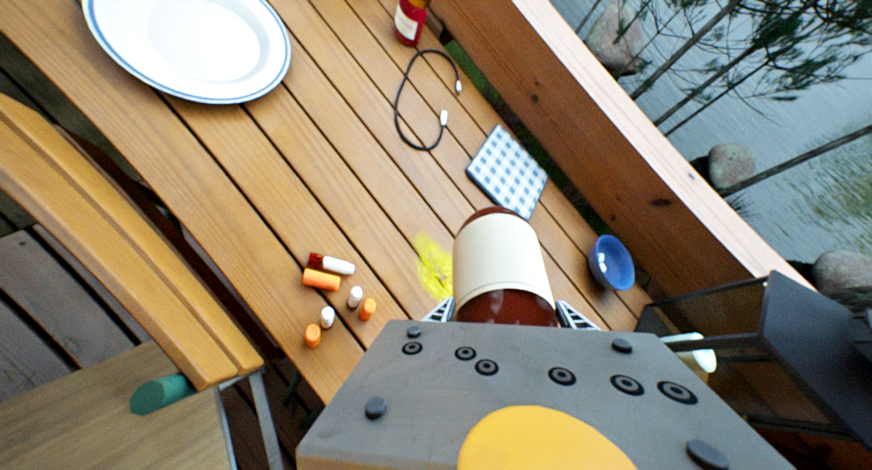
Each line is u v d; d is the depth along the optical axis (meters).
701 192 0.664
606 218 0.753
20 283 0.895
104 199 0.383
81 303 0.914
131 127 0.449
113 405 0.411
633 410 0.080
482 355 0.105
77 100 0.439
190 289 0.386
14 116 0.379
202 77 0.505
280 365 1.020
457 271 0.232
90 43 0.470
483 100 0.765
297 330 0.435
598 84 0.665
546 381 0.091
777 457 0.070
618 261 0.711
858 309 2.844
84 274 0.936
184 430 0.423
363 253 0.510
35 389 0.398
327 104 0.584
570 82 0.651
